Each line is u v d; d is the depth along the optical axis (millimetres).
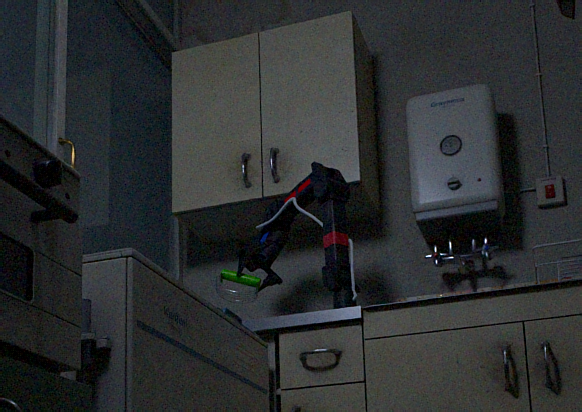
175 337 1623
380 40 2808
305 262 2749
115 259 1493
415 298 2609
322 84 2534
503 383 1986
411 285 2625
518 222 2556
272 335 2208
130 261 1483
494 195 2401
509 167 2595
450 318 2053
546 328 1978
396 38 2791
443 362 2039
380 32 2813
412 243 2648
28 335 1173
